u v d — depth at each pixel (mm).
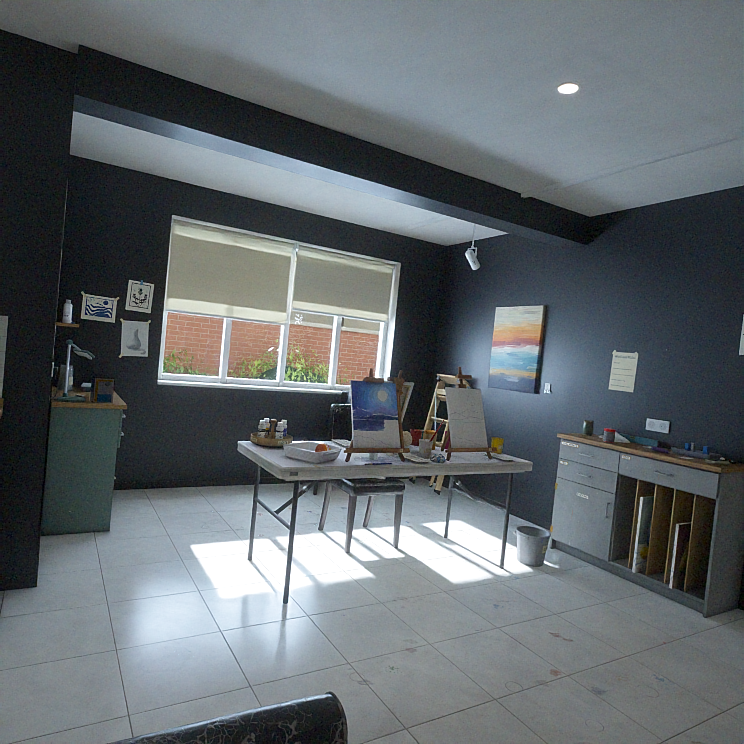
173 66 2693
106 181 4360
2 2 2294
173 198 4628
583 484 3930
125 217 4450
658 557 3545
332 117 3096
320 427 5507
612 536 3703
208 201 4778
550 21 2067
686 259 3787
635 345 4072
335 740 559
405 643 2545
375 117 3041
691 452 3479
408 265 5909
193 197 4711
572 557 3991
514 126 2983
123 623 2477
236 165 4092
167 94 2780
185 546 3469
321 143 3233
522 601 3140
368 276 5794
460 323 5849
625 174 3514
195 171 4336
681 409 3743
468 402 3541
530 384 4884
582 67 2352
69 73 2653
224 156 3921
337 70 2577
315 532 3984
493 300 5432
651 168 3375
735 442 3435
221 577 3064
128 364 4544
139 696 1989
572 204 4231
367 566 3435
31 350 2657
